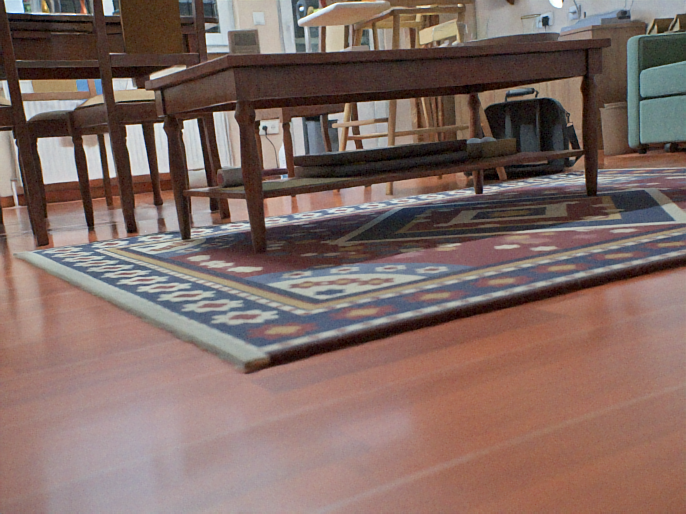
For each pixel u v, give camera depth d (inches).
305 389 33.07
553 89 209.42
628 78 166.24
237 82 70.26
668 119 159.18
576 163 160.82
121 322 49.92
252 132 71.83
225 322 44.92
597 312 41.45
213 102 75.79
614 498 21.86
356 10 120.37
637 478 22.92
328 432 28.10
